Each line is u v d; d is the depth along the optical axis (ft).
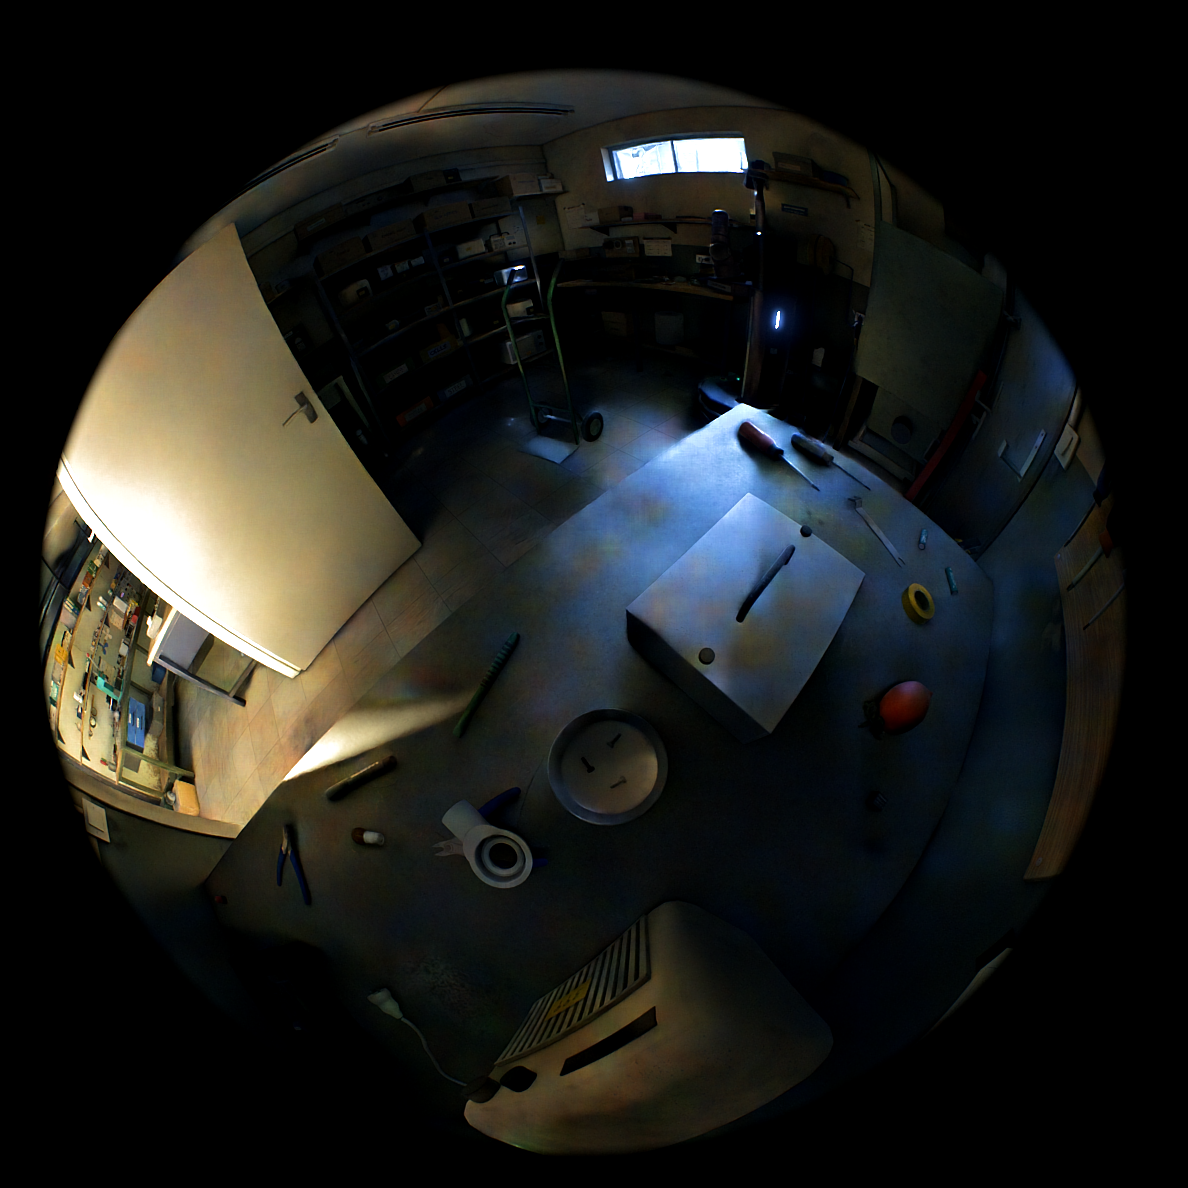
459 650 1.317
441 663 1.300
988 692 0.741
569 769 1.039
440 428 8.002
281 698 4.584
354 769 1.114
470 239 5.341
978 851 0.310
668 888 0.801
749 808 0.884
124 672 2.592
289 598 3.960
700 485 1.570
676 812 0.924
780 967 0.545
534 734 1.116
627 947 0.548
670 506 1.524
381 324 6.009
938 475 3.079
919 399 2.587
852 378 5.027
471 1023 0.525
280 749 4.076
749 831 0.847
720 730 1.028
